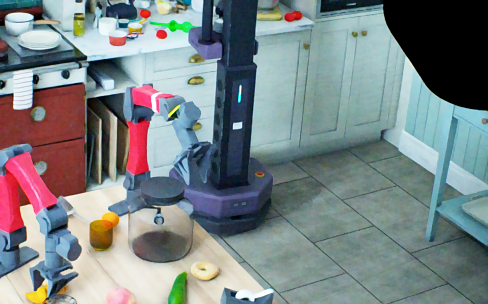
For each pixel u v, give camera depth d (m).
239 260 4.936
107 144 5.204
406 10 1.169
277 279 4.807
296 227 5.257
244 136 4.972
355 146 6.178
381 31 5.795
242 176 5.076
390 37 5.854
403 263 5.016
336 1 5.514
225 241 5.085
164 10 5.345
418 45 1.164
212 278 3.175
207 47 4.715
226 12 4.699
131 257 3.248
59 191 5.013
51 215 2.881
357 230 5.278
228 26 4.697
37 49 4.787
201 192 5.006
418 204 5.577
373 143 6.240
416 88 5.937
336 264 4.964
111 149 5.215
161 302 3.038
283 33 5.407
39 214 2.895
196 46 4.810
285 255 5.005
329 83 5.751
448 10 1.129
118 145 5.367
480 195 5.193
